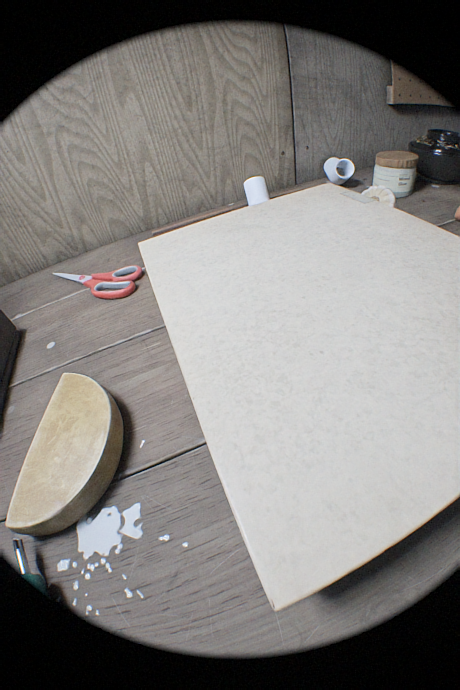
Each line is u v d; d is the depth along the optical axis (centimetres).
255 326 20.9
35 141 38.6
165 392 25.9
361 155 61.3
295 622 13.0
